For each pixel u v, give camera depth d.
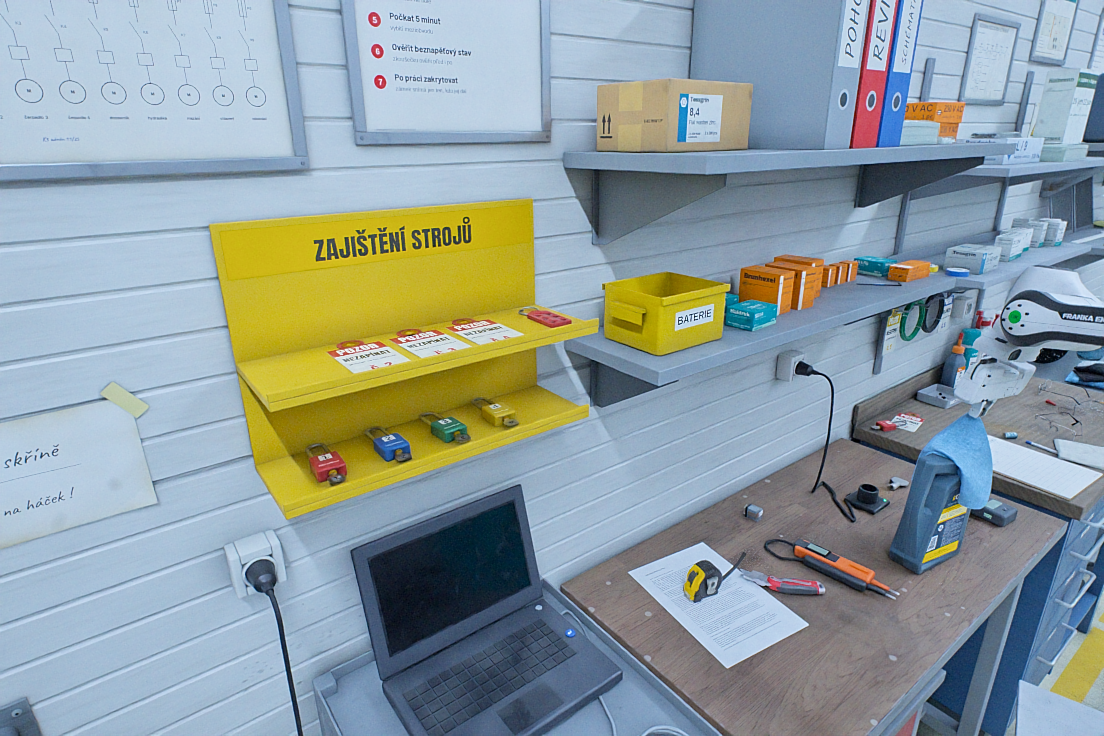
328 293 0.862
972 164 1.416
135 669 0.845
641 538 1.460
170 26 0.684
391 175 0.879
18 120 0.630
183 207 0.739
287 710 1.006
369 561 0.980
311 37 0.773
